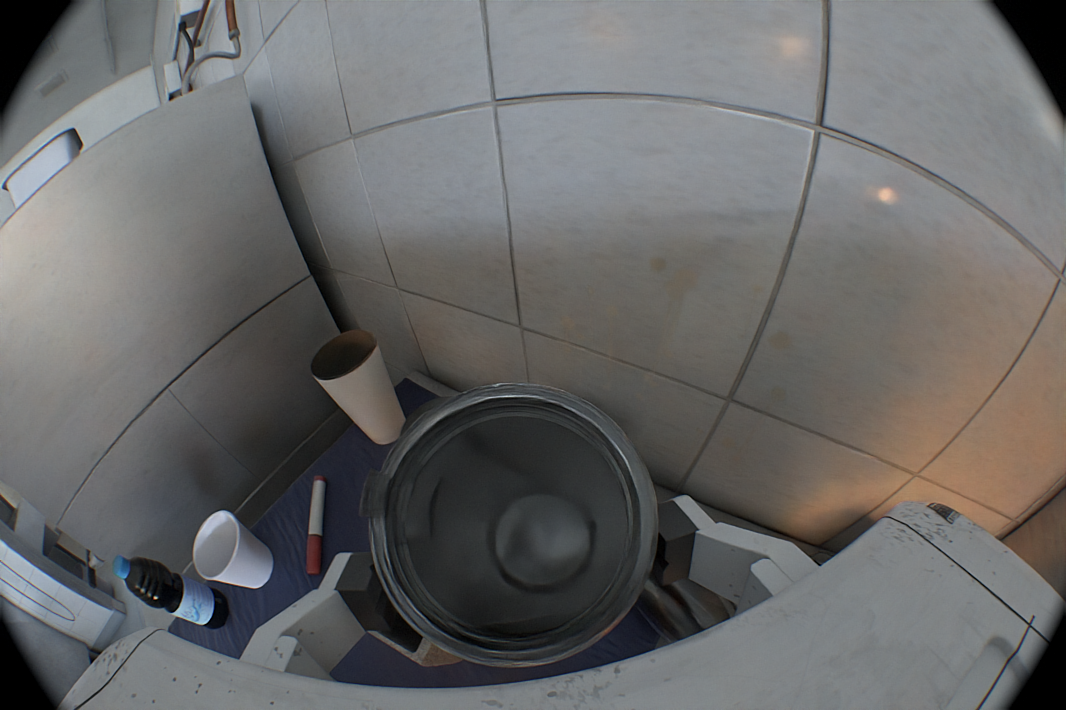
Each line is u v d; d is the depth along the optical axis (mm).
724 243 171
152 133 163
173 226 245
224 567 255
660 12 101
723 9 84
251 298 386
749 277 174
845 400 172
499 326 347
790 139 112
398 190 295
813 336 166
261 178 331
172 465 310
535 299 291
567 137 181
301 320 475
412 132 237
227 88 220
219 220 302
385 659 232
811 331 166
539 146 195
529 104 177
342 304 575
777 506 272
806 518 256
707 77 115
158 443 286
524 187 223
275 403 470
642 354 262
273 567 294
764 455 247
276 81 268
